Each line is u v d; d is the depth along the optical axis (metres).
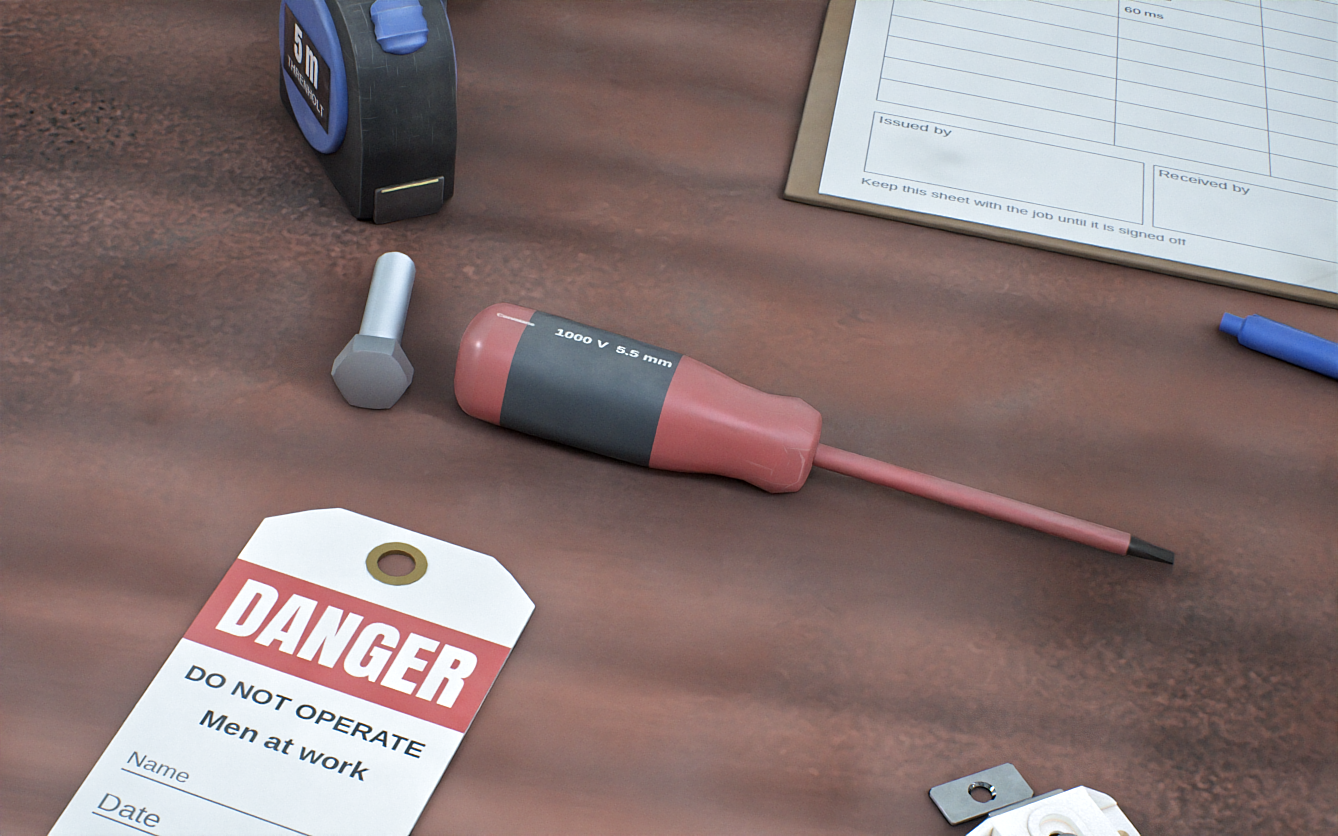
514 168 0.808
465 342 0.700
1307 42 0.915
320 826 0.600
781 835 0.615
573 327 0.706
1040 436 0.737
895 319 0.771
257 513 0.679
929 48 0.881
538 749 0.628
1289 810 0.637
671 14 0.886
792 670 0.657
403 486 0.693
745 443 0.694
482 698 0.637
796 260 0.787
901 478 0.699
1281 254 0.812
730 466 0.699
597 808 0.616
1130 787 0.638
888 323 0.769
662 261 0.780
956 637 0.672
